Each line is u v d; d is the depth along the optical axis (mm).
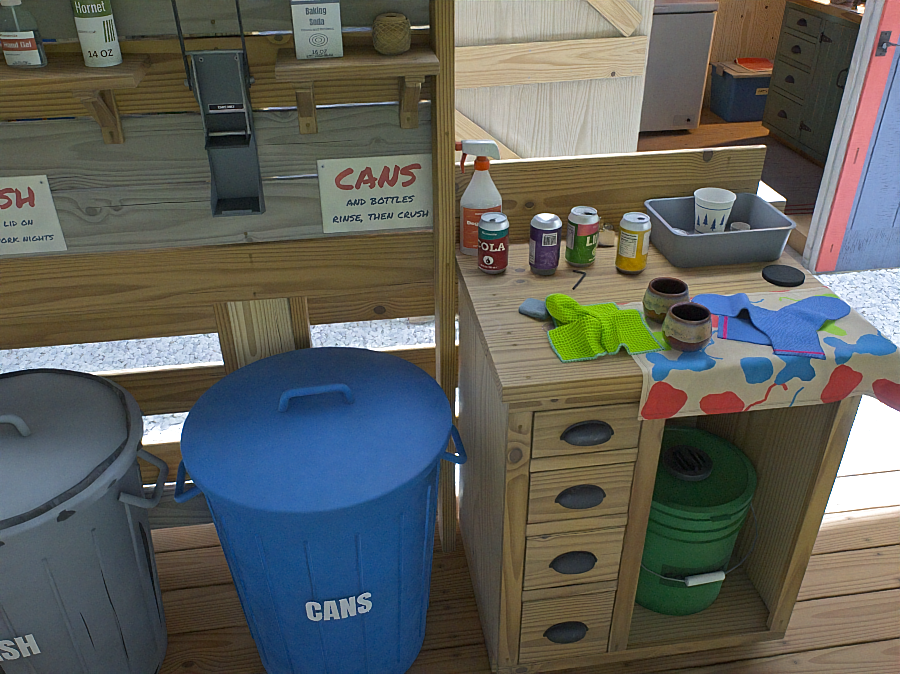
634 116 3088
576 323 1444
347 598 1623
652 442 1520
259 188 1652
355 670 1772
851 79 3271
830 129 4656
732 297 1604
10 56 1424
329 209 1760
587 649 1823
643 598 1932
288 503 1440
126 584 1686
